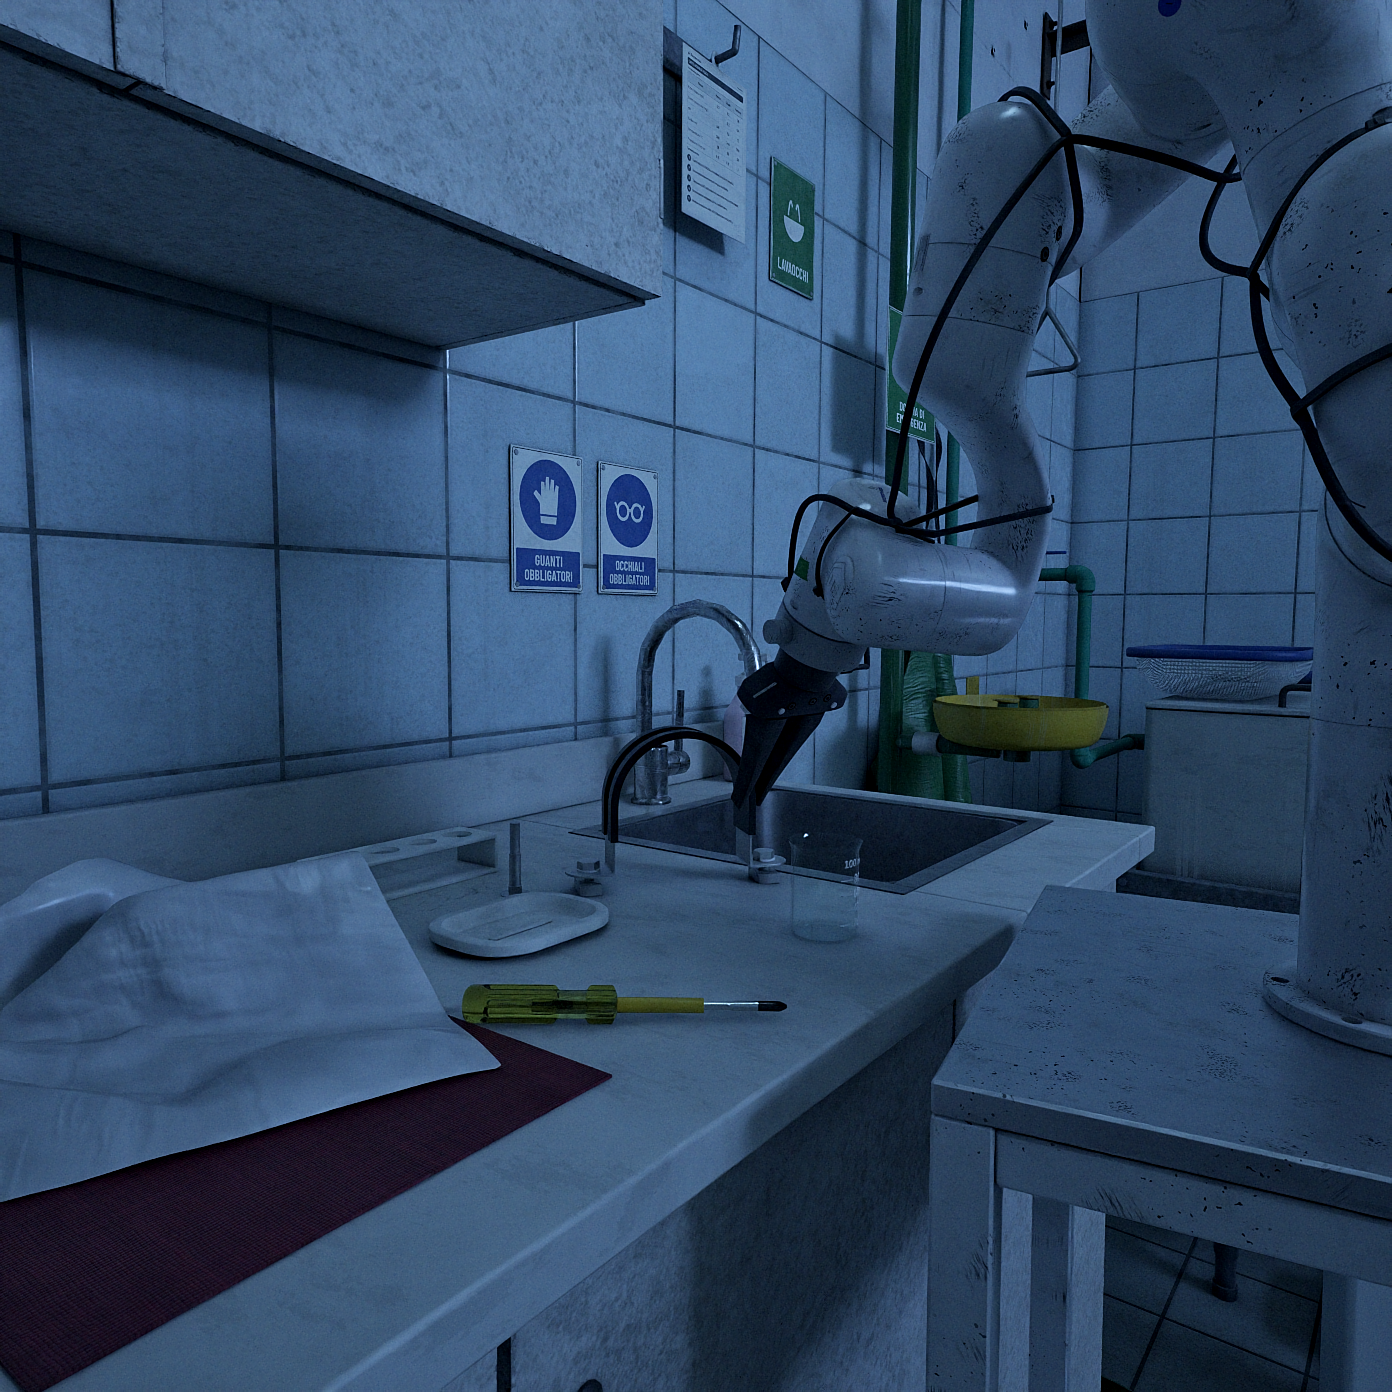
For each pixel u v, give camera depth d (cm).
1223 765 185.1
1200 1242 188.4
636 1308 50.0
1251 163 53.0
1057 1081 45.8
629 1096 51.0
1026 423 64.0
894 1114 72.9
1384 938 50.1
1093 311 279.6
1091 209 64.4
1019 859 101.1
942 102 205.8
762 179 156.0
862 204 181.3
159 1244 38.9
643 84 88.2
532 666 122.6
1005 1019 52.7
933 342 57.9
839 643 76.0
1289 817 179.5
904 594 64.9
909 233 174.7
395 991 60.3
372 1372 33.4
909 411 60.3
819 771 179.8
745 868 96.6
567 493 125.2
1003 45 229.1
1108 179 65.6
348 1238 39.6
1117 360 276.6
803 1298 63.5
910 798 134.1
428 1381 35.3
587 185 83.4
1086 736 158.8
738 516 155.7
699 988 65.7
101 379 82.9
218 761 92.2
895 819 129.3
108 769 84.8
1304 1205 39.9
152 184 68.1
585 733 130.7
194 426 88.9
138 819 85.1
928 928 78.6
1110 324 277.2
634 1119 48.7
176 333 87.4
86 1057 53.2
